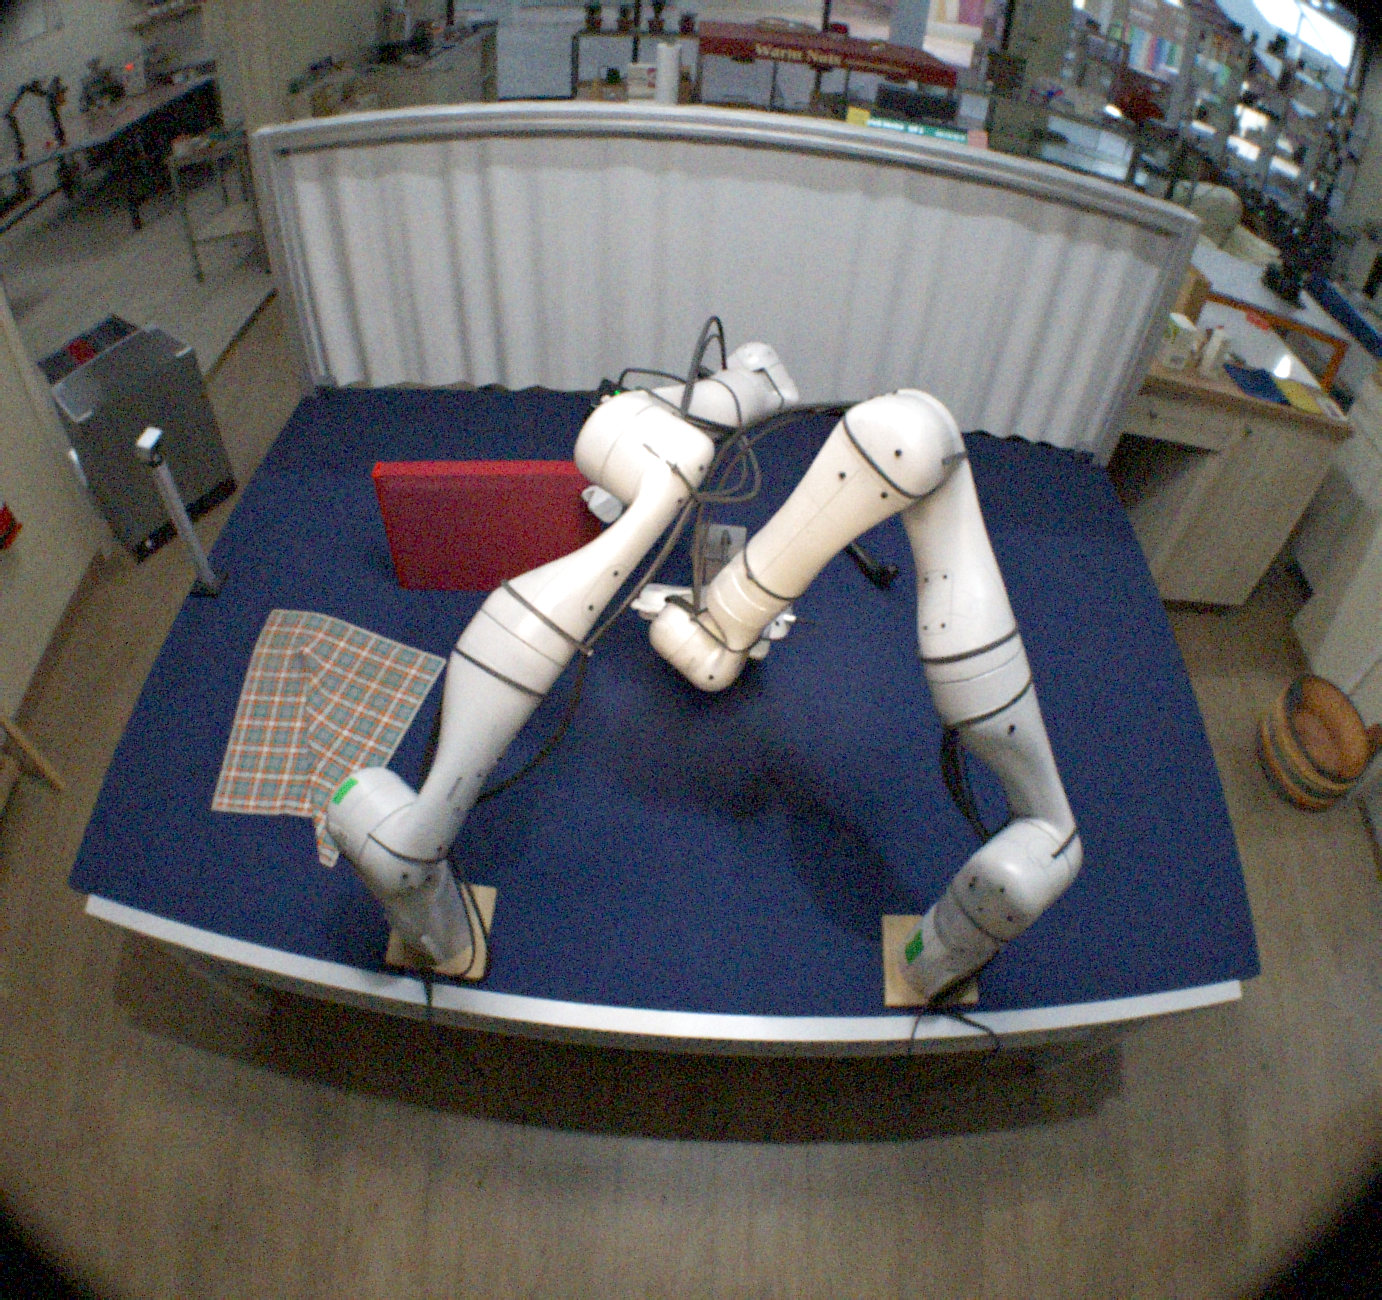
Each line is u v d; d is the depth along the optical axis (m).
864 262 1.425
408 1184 1.308
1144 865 1.042
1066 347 1.497
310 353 1.590
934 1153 1.402
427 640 1.248
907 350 1.555
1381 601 1.884
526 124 1.193
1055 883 0.689
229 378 3.051
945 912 0.807
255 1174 1.257
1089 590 1.400
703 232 1.405
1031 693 0.674
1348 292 3.886
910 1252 1.249
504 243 1.424
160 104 4.087
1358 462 2.137
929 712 1.211
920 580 0.706
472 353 1.624
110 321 2.366
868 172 1.275
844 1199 1.340
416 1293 1.139
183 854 0.974
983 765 1.153
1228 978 0.912
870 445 0.619
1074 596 1.388
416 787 1.084
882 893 1.020
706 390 0.838
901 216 1.329
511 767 1.116
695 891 1.014
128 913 0.904
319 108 3.108
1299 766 1.875
